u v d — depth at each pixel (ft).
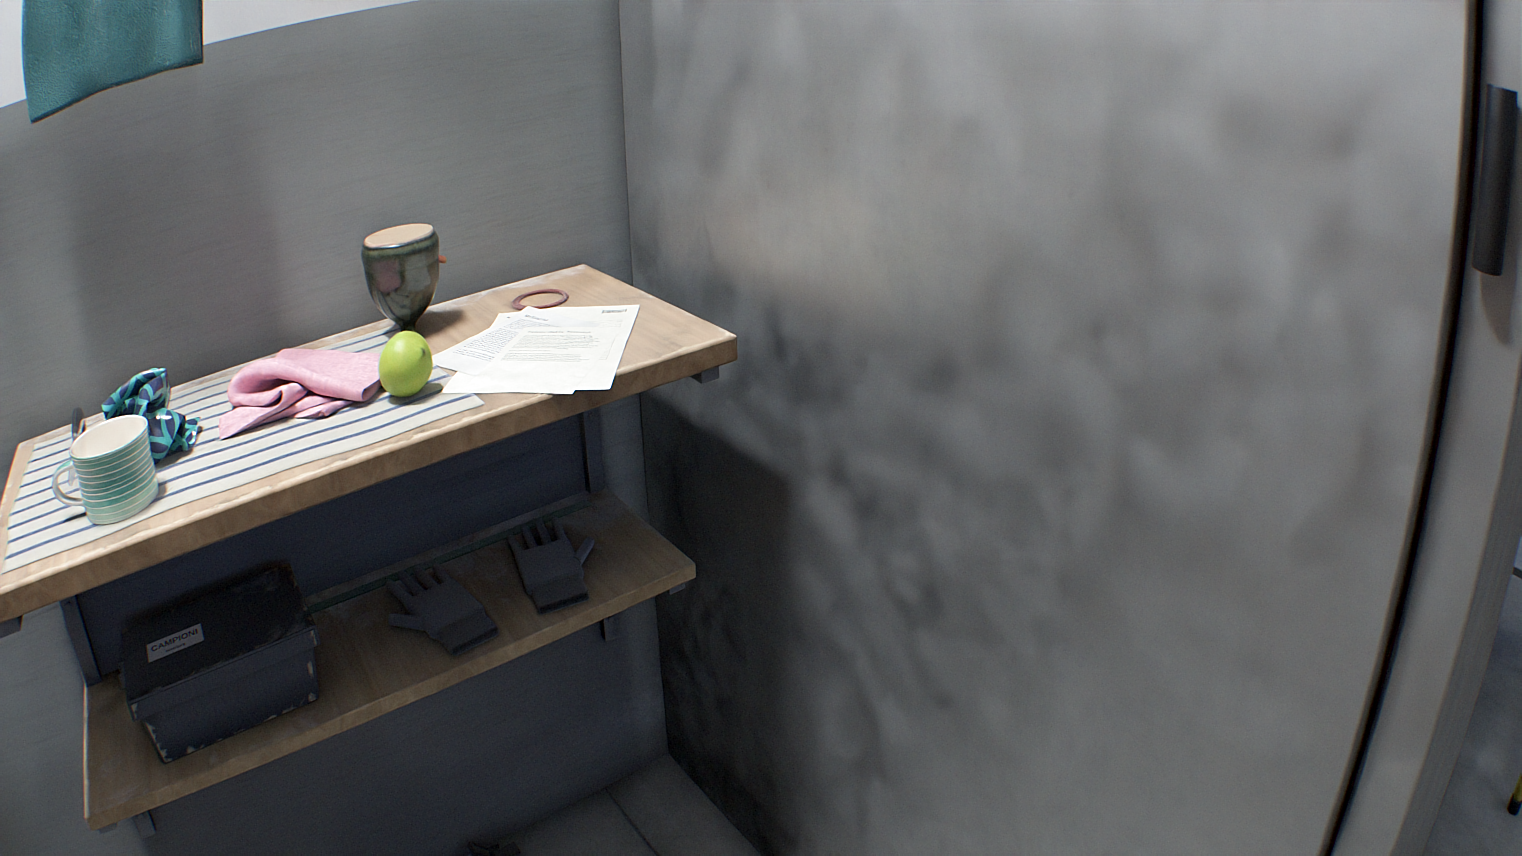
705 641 5.606
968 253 3.294
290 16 3.858
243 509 2.906
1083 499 3.089
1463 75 1.733
